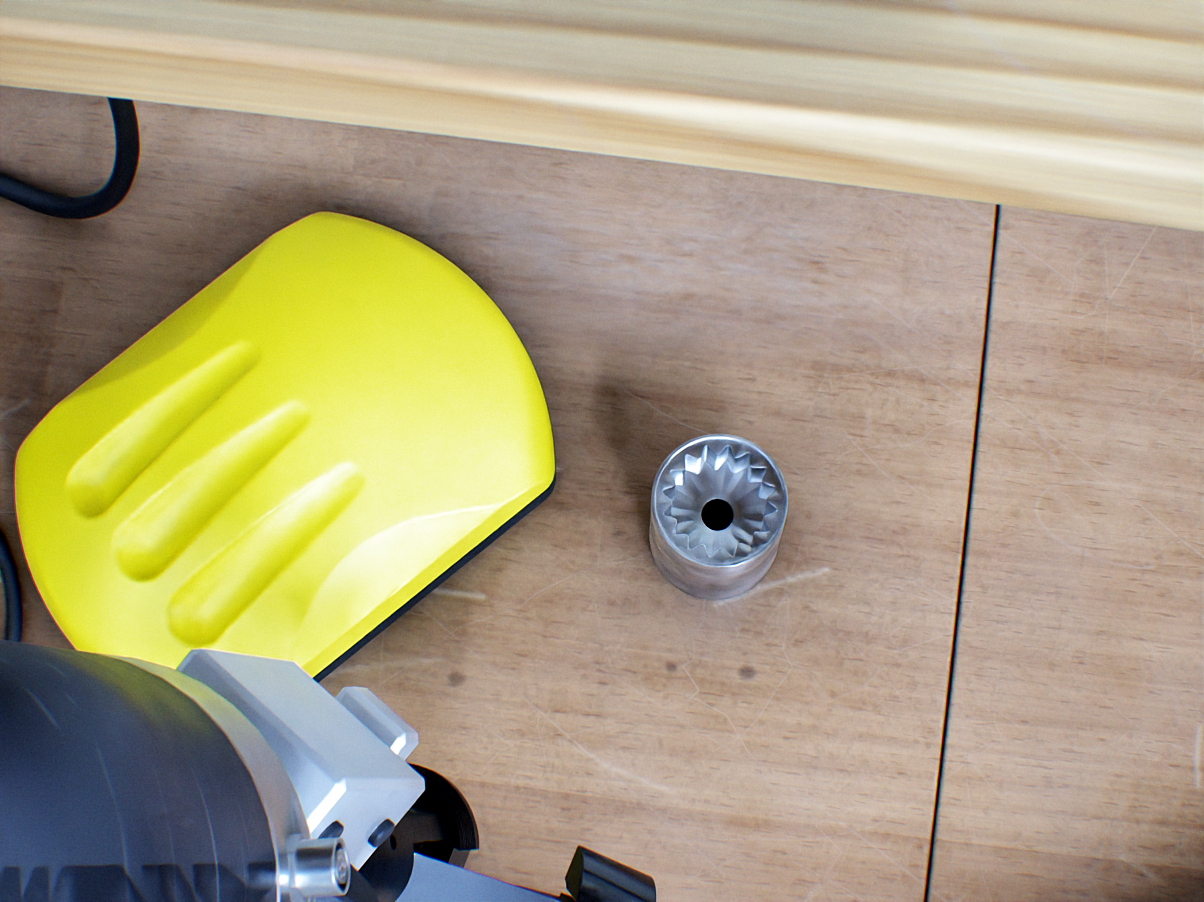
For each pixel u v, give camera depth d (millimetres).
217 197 800
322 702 526
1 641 399
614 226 797
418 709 764
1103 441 781
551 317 791
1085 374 786
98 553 738
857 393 785
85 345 790
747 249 795
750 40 286
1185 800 756
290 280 752
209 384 739
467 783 759
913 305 791
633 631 769
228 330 743
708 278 793
